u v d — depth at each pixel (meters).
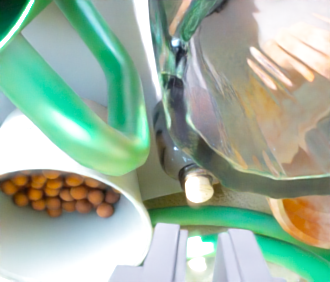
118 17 0.286
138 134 0.176
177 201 0.407
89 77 0.311
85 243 0.324
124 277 0.083
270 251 0.258
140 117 0.191
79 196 0.319
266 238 0.266
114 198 0.332
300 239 0.252
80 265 0.307
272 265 0.321
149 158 0.361
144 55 0.305
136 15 0.287
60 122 0.136
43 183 0.319
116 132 0.154
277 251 0.255
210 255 0.289
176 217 0.338
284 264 0.250
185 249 0.084
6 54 0.124
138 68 0.311
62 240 0.327
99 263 0.304
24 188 0.338
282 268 0.316
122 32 0.293
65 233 0.333
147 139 0.181
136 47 0.301
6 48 0.124
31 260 0.303
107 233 0.323
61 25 0.285
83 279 0.297
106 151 0.147
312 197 0.284
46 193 0.324
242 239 0.090
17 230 0.316
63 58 0.300
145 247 0.277
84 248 0.320
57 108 0.134
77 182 0.313
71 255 0.316
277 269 0.316
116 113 0.193
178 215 0.337
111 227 0.325
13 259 0.295
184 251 0.083
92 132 0.142
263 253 0.262
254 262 0.076
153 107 0.332
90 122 0.141
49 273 0.300
